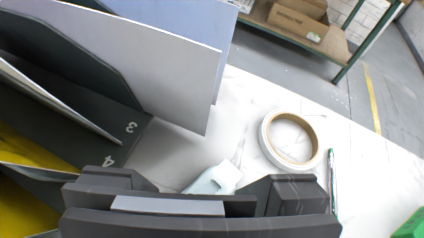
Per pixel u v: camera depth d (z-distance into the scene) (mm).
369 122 1485
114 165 191
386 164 258
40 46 155
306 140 253
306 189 95
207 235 65
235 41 1676
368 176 241
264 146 229
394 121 1570
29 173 96
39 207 146
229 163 201
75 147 192
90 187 80
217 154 223
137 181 108
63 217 62
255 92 280
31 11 105
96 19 91
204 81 110
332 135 266
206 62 93
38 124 196
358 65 1913
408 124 1601
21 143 144
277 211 91
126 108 226
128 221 65
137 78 145
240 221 69
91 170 95
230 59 1540
